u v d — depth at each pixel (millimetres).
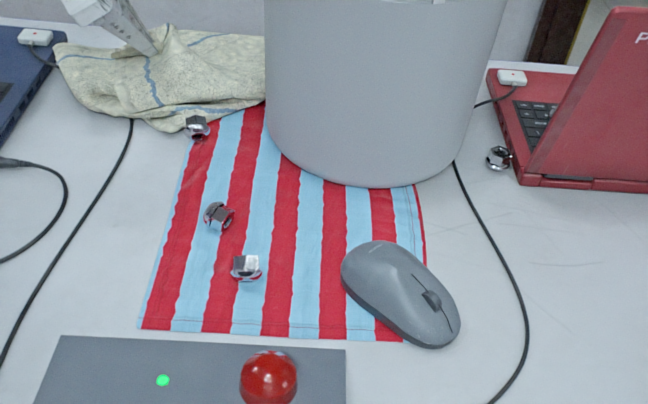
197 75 634
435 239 559
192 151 613
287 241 539
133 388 370
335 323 481
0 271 491
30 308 469
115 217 544
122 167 593
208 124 652
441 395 445
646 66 495
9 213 537
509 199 609
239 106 667
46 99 660
